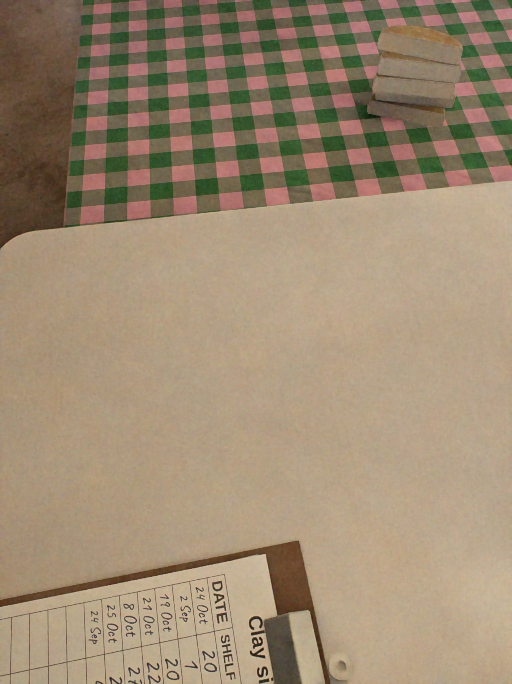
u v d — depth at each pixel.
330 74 1.221
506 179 1.054
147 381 0.718
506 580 0.592
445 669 0.553
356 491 0.642
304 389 0.707
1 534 0.629
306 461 0.661
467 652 0.560
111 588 0.593
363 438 0.673
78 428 0.689
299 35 1.294
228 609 0.580
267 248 0.820
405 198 0.861
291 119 1.152
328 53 1.257
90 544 0.621
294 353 0.733
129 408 0.700
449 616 0.576
